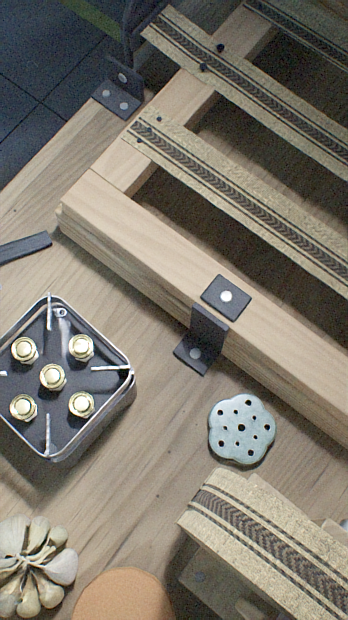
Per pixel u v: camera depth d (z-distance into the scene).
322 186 0.752
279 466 0.654
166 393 0.676
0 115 1.710
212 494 0.470
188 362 0.680
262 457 0.656
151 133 0.679
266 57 0.806
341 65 0.707
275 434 0.648
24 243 0.715
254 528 0.424
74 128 0.773
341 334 0.697
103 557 0.626
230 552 0.422
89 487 0.646
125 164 0.670
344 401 0.596
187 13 0.826
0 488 0.645
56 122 1.705
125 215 0.652
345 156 0.679
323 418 0.627
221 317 0.620
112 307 0.704
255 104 0.694
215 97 0.714
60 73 1.752
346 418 0.599
